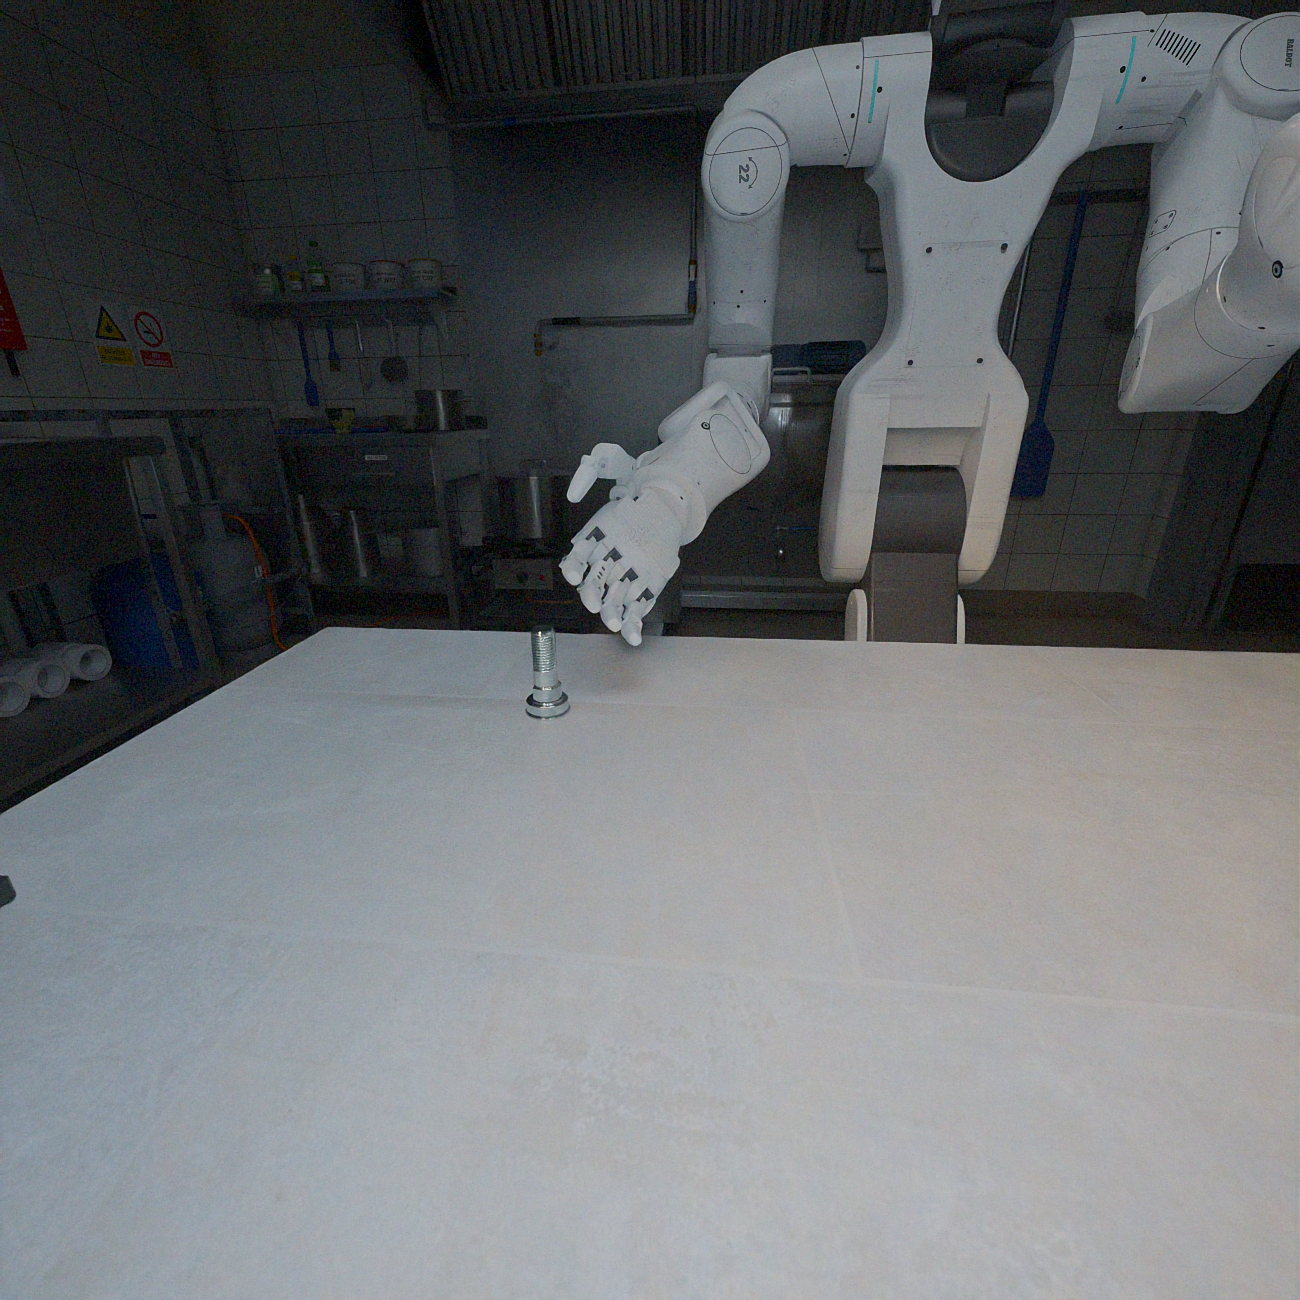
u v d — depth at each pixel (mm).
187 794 326
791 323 2572
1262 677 443
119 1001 211
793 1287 140
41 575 1420
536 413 2831
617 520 466
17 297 1866
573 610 2608
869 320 2532
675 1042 195
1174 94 575
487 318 2713
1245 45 543
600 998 210
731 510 2877
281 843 288
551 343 2716
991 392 704
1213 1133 168
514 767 346
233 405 2713
